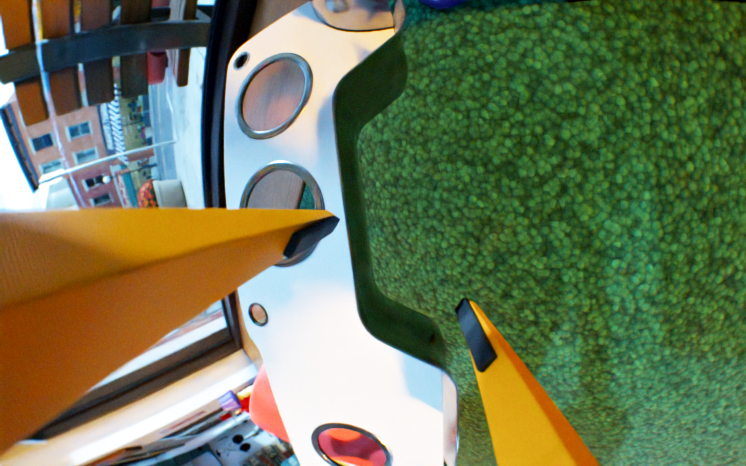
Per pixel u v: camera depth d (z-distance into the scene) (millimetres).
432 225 133
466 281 129
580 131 73
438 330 75
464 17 86
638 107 54
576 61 64
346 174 71
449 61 99
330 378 95
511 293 112
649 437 59
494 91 91
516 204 100
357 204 75
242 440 4669
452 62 98
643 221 63
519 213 100
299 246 51
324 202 92
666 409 54
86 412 399
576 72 66
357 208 75
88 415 398
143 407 578
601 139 68
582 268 85
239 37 203
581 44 60
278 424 121
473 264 123
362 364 91
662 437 53
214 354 838
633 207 65
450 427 54
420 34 102
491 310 122
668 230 56
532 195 94
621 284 74
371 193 156
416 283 153
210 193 385
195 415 770
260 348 103
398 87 77
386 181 146
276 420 121
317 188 92
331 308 93
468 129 105
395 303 84
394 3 103
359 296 65
